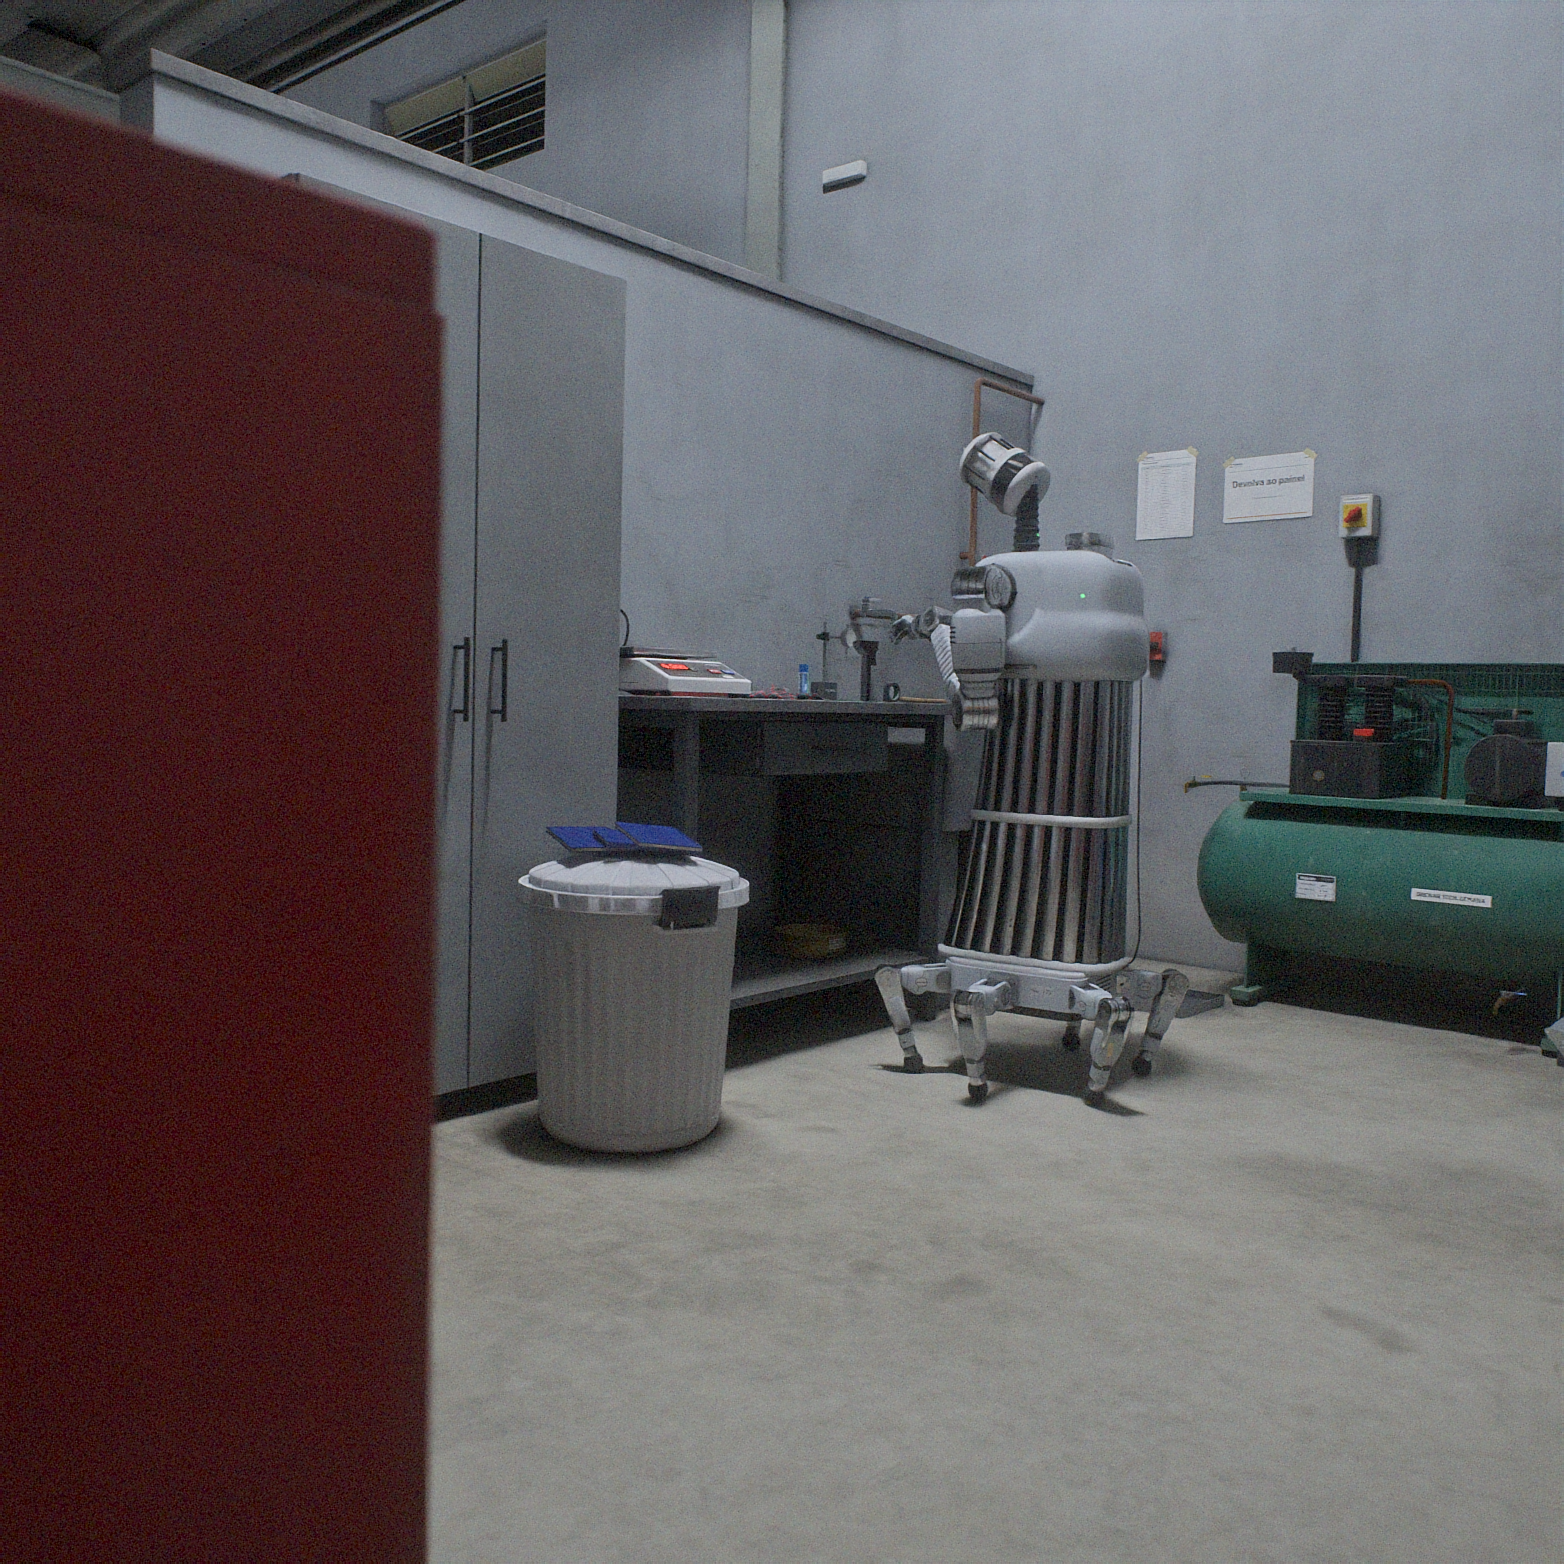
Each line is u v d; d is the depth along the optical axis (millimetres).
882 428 4525
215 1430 258
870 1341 1931
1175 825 4863
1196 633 4798
